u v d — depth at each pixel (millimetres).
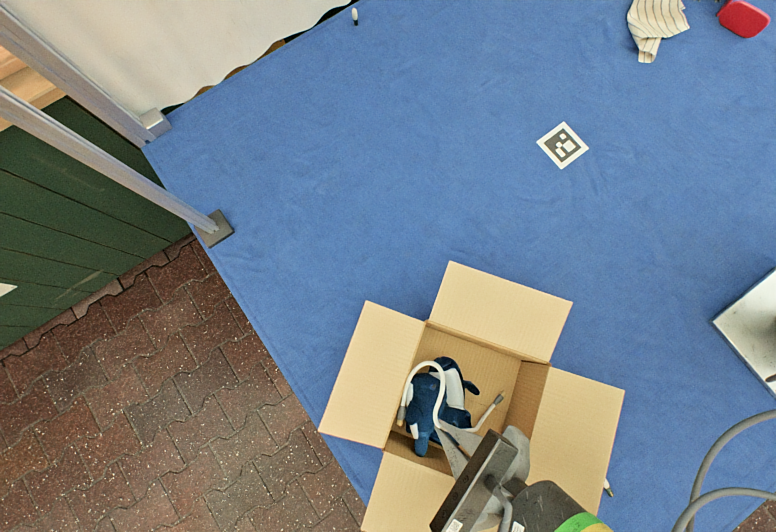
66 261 1235
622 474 716
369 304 591
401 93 873
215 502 1391
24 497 1394
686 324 771
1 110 376
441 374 598
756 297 767
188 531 1372
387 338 596
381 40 900
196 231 808
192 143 848
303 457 1420
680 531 368
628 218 814
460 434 564
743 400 742
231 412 1452
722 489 402
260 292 783
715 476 715
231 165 838
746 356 744
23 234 1047
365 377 581
